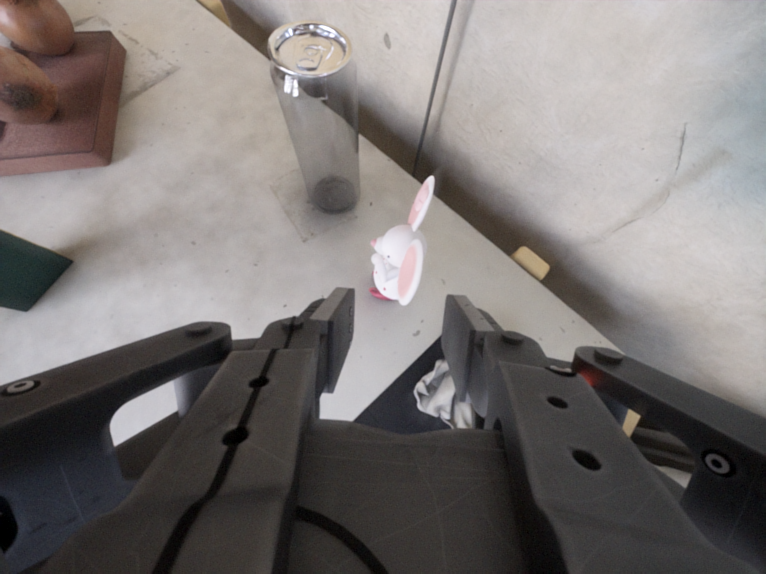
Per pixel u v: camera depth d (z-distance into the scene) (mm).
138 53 405
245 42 432
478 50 328
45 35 327
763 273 285
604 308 470
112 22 419
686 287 351
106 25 416
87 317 288
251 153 370
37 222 313
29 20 313
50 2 324
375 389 294
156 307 298
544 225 438
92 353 279
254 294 313
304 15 477
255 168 363
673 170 279
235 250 326
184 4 446
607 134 297
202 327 58
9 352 272
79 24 412
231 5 602
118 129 361
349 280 329
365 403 289
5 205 316
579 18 250
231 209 342
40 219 315
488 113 374
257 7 547
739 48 201
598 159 320
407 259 205
